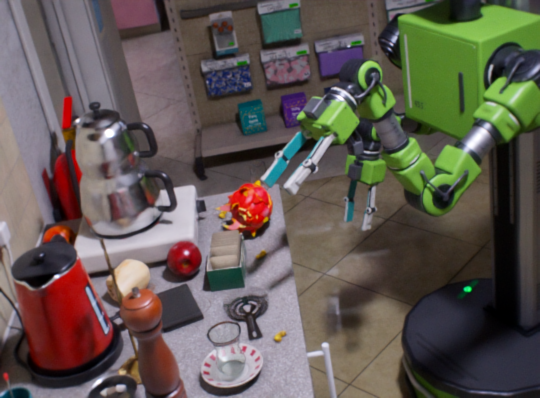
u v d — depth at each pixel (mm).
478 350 2276
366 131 2088
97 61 3063
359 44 3948
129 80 3667
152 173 1694
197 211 1858
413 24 1899
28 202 1894
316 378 2657
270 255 1707
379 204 3561
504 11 1854
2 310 1614
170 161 4298
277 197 1922
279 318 1515
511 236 2195
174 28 3991
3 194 1735
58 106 3088
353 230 3410
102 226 1720
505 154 2090
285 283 1610
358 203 3598
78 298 1408
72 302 1400
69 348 1419
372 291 3021
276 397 1332
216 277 1608
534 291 2244
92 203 1706
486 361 2232
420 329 2394
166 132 4647
